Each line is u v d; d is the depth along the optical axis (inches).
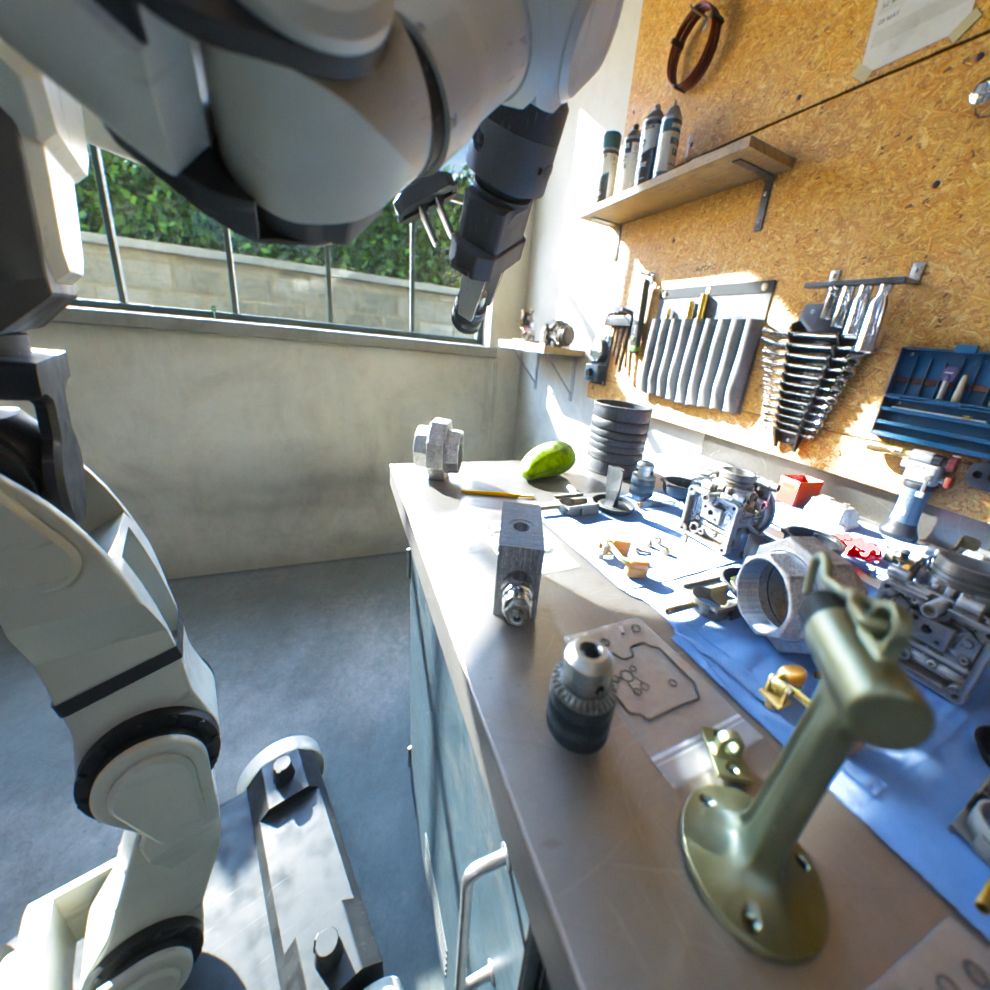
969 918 7.20
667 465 36.03
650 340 45.60
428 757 27.35
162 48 5.59
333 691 52.94
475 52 8.44
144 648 17.23
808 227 30.57
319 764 39.74
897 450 25.55
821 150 29.37
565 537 20.46
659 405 46.39
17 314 11.68
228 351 63.19
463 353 78.16
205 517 69.70
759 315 34.56
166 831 18.47
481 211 15.02
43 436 13.85
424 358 76.48
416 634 29.52
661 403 46.08
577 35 10.17
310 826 31.82
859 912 7.20
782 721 11.11
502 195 15.07
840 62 27.82
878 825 8.68
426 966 30.58
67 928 22.63
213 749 20.14
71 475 14.97
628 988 6.05
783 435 33.18
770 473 35.15
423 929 32.54
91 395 57.81
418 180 26.15
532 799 8.51
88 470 17.60
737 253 36.24
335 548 81.66
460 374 80.50
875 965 6.54
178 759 17.99
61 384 14.88
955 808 9.17
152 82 5.75
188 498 67.62
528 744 9.69
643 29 45.26
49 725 44.01
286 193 8.01
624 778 9.15
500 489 26.04
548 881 7.21
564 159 64.85
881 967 6.52
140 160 7.46
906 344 25.56
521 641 13.02
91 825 36.07
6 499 12.37
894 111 25.27
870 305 25.07
